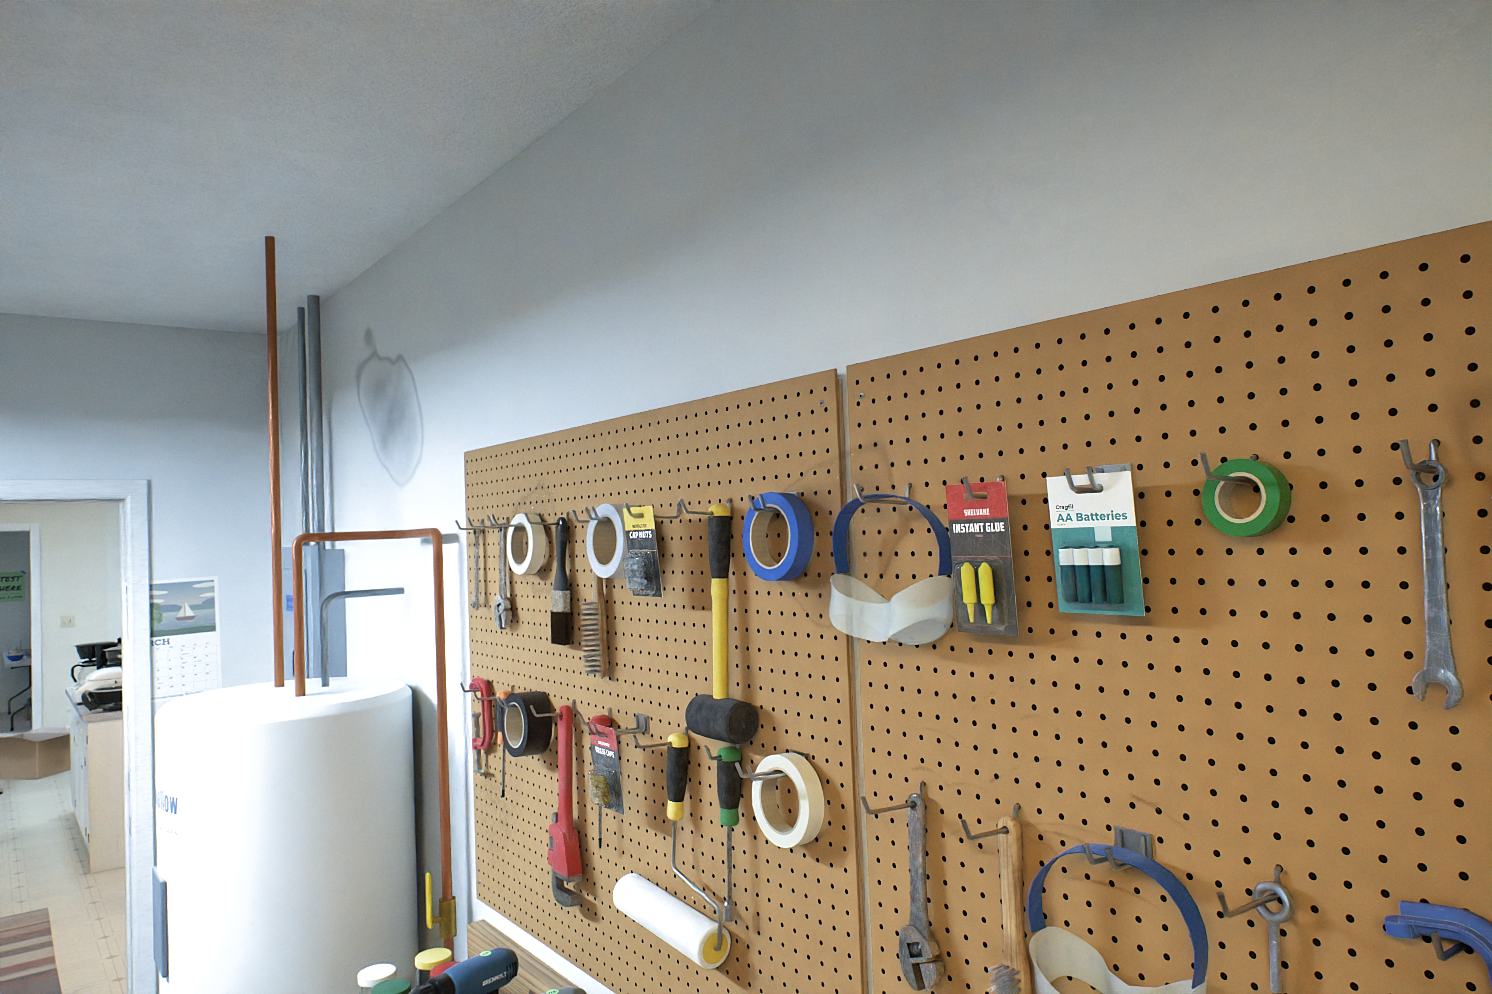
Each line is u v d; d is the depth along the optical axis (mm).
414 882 2333
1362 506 748
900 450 1124
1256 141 831
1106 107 942
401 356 2531
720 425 1398
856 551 1182
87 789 5829
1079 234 966
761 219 1360
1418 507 719
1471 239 692
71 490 3154
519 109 1769
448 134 1866
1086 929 939
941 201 1105
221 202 2182
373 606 2730
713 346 1451
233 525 3440
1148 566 886
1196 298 849
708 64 1455
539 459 1854
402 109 1750
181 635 3326
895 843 1135
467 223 2181
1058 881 963
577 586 1739
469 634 2129
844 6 1226
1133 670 898
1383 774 738
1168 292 894
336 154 1940
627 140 1639
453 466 2257
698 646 1446
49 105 1681
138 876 3207
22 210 2183
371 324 2724
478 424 2142
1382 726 739
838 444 1207
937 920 1086
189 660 3336
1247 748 818
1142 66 912
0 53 1502
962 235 1081
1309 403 777
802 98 1290
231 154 1920
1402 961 729
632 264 1630
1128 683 902
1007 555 960
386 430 2630
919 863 1081
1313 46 795
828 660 1223
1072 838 950
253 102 1700
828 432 1220
